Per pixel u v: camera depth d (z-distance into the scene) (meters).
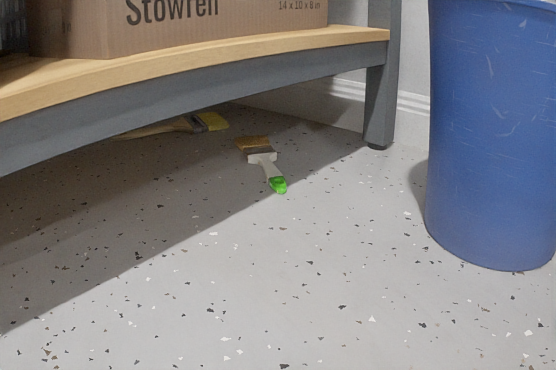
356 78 0.801
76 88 0.284
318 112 0.878
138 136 0.808
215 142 0.778
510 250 0.390
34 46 0.462
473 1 0.312
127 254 0.452
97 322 0.349
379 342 0.332
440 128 0.417
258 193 0.588
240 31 0.457
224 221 0.519
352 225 0.508
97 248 0.460
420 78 0.708
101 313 0.361
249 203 0.561
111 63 0.319
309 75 0.509
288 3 0.506
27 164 0.274
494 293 0.376
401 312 0.364
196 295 0.392
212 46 0.379
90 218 0.523
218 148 0.750
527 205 0.359
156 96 0.351
